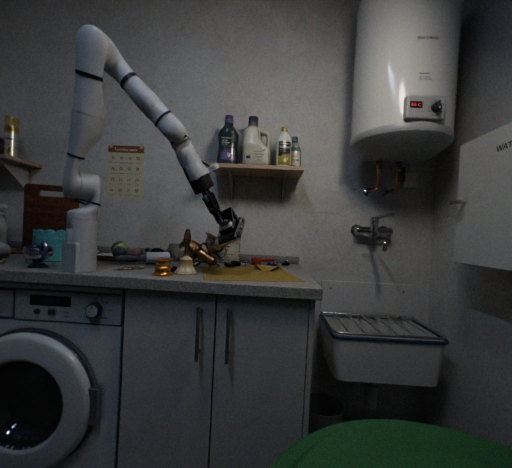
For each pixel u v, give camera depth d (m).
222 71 1.567
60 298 0.932
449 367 1.340
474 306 1.200
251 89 1.562
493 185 0.928
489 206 0.940
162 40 1.578
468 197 1.041
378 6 1.173
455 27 1.117
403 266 1.538
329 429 0.503
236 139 1.441
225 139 1.427
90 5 1.592
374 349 1.204
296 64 1.551
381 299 1.531
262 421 0.895
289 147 1.408
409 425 0.485
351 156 1.544
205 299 0.898
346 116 1.543
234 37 1.563
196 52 1.571
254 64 1.560
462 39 1.374
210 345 0.899
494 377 1.082
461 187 1.082
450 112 1.123
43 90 1.606
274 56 1.556
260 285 0.866
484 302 1.146
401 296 1.527
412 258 1.536
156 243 1.588
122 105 1.589
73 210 0.908
